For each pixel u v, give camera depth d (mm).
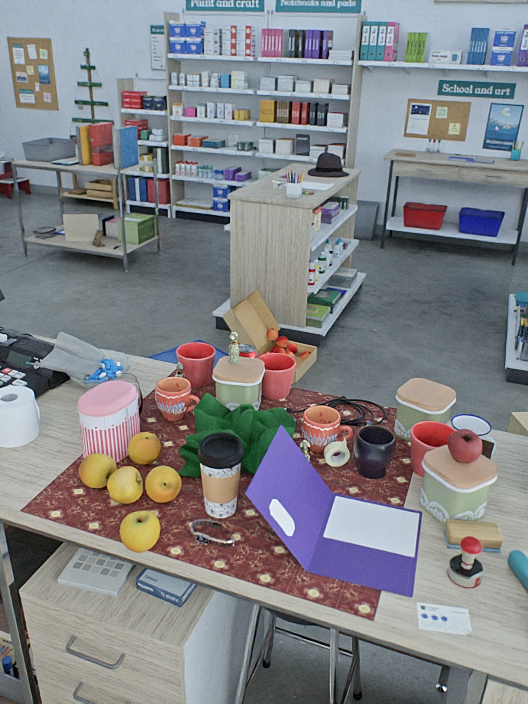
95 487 1292
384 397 3592
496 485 1363
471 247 6412
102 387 1405
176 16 6439
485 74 5791
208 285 5174
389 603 1064
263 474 1153
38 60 7316
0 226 6605
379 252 6159
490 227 5912
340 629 1089
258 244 4013
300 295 4056
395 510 1276
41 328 4309
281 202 3830
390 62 5763
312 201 3826
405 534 1214
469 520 1236
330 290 4528
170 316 4564
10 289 4960
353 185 4922
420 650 1024
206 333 4315
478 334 4435
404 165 5868
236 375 1531
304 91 6068
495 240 5875
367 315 4691
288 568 1127
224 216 6909
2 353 1725
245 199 3905
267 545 1177
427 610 1052
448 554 1171
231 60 6505
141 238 5623
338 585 1095
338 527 1226
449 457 1250
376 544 1187
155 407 1611
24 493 1293
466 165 5651
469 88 5875
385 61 5796
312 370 3866
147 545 1131
